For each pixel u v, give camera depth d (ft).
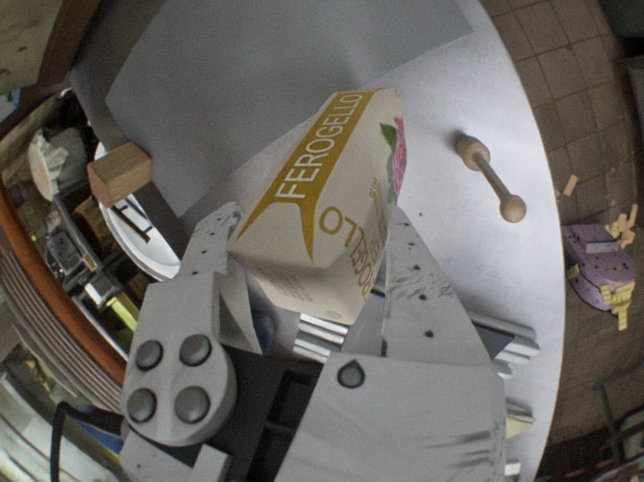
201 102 0.697
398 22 0.463
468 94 0.518
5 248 0.667
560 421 6.084
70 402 3.678
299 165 0.275
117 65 0.694
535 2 1.801
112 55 0.672
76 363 0.639
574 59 1.997
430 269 0.215
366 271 0.278
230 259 0.258
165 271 2.444
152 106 0.743
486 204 0.645
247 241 0.241
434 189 0.671
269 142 0.716
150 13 0.563
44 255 4.185
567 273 2.935
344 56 0.542
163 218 1.037
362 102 0.334
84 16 0.500
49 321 0.602
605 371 4.379
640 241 2.696
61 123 4.101
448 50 0.476
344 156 0.265
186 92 0.689
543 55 2.184
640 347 3.600
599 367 4.381
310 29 0.521
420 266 0.219
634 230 2.686
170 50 0.619
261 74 0.614
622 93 1.842
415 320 0.176
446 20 0.427
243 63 0.606
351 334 0.886
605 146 2.384
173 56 0.629
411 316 0.179
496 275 0.742
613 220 2.825
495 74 0.468
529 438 1.282
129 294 4.455
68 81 1.098
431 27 0.448
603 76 1.890
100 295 3.920
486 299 0.799
